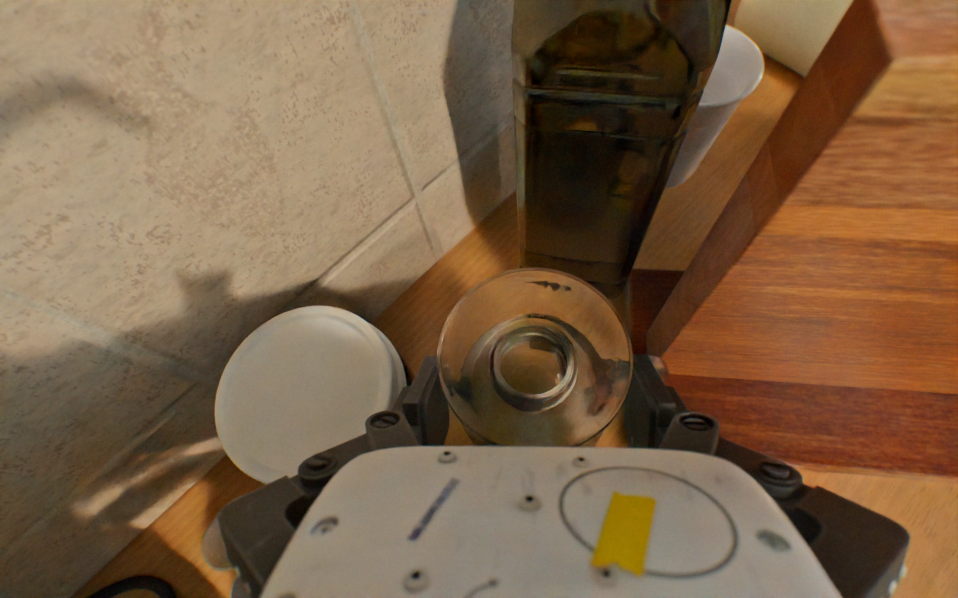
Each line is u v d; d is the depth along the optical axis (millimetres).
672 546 84
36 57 126
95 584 290
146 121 154
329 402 191
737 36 295
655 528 88
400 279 332
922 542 260
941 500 267
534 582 77
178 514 302
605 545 83
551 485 102
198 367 242
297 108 191
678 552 82
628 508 93
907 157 116
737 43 297
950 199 128
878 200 131
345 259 274
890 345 217
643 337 299
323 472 134
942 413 266
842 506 115
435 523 92
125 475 254
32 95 130
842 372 255
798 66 371
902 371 245
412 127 245
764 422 273
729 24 425
